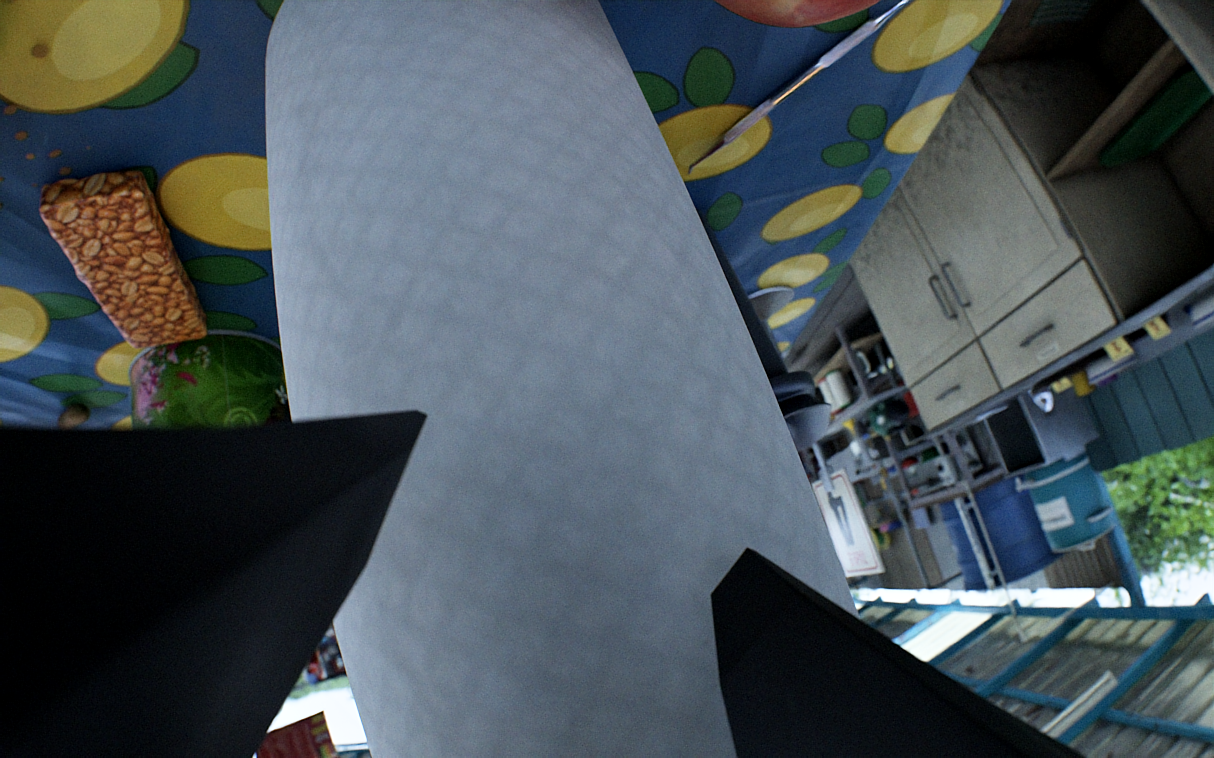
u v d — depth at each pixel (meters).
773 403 0.141
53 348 0.251
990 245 1.580
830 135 0.343
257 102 0.190
